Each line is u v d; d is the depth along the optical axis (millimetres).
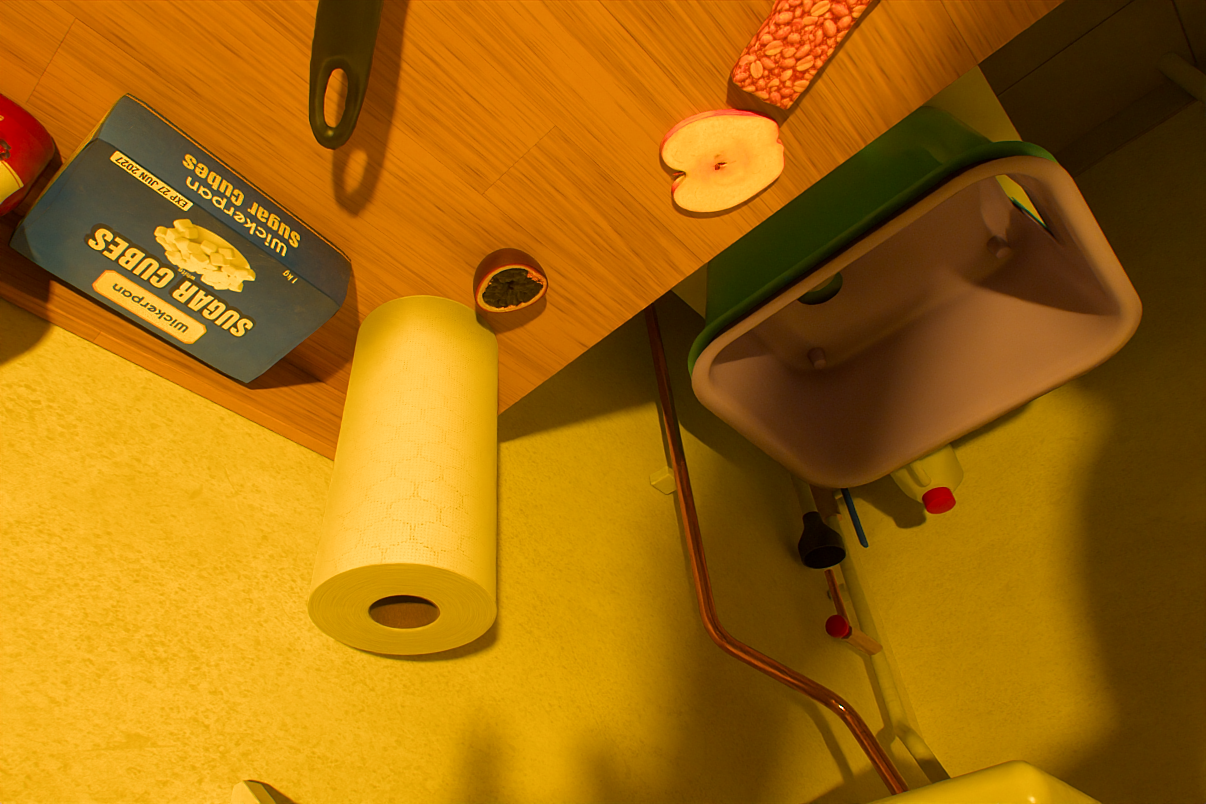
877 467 1128
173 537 507
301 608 549
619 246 576
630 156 524
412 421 510
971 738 1202
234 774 460
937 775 907
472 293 599
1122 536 1188
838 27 457
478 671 639
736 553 1098
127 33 449
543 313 617
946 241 1083
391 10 449
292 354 632
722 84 492
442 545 456
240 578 527
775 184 546
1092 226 839
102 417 514
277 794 472
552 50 471
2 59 455
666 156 519
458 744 587
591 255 580
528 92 488
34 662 415
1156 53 1443
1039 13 473
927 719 1258
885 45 481
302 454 620
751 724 899
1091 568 1197
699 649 900
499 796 590
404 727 561
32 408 483
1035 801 633
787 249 953
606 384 1072
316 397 641
